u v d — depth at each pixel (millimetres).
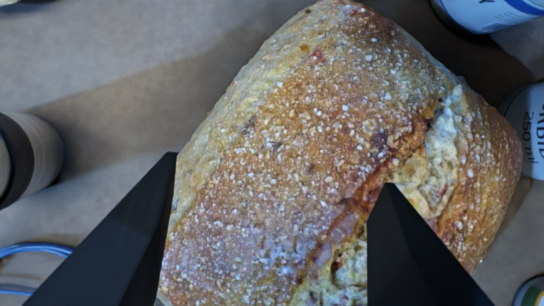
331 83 242
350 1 276
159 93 314
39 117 301
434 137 246
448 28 341
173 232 251
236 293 241
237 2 319
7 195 215
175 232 250
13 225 303
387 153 230
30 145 239
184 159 265
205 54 317
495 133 268
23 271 306
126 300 58
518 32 350
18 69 300
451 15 322
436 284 66
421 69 258
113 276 57
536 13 272
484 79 347
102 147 310
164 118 315
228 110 261
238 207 237
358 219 224
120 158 312
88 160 309
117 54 309
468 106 262
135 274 59
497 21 298
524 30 350
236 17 319
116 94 310
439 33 341
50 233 307
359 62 247
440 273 68
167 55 313
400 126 236
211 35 317
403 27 336
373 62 248
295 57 254
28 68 301
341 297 238
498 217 269
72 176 308
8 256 304
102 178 310
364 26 258
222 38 318
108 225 64
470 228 248
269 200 233
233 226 237
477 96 273
